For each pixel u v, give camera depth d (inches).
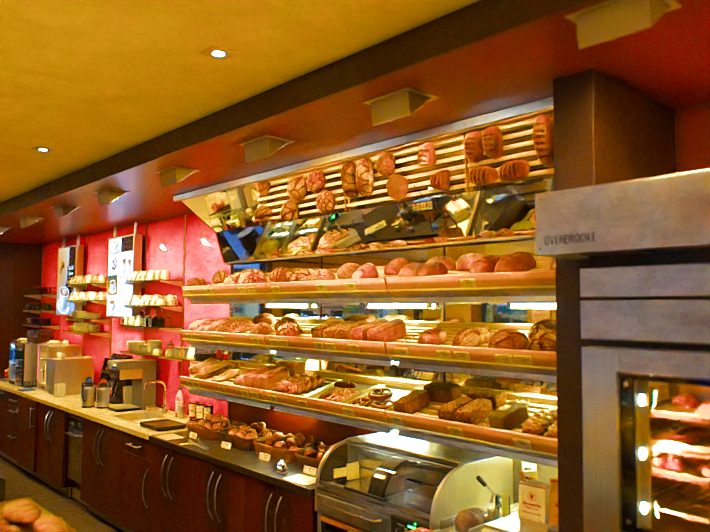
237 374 194.62
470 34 86.17
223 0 86.01
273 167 163.39
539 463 112.12
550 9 77.42
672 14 77.75
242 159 154.92
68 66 109.99
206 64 108.60
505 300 119.04
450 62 93.34
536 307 129.88
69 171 194.79
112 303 279.17
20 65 109.71
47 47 102.03
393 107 107.60
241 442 177.61
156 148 154.53
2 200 248.73
